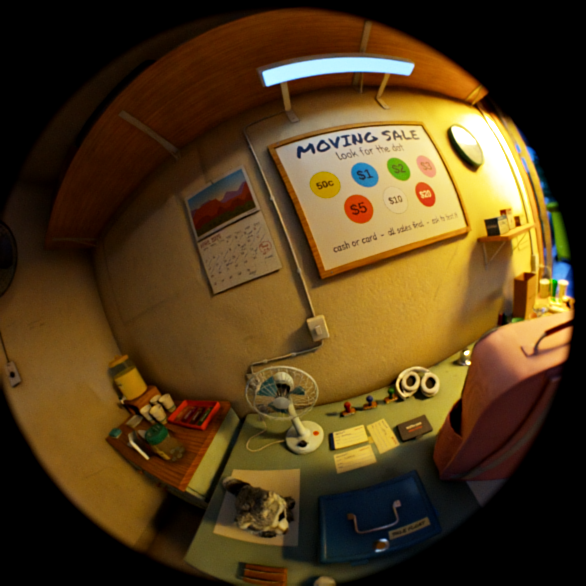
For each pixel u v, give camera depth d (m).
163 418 0.585
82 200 0.361
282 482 0.318
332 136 0.405
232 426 0.653
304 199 0.478
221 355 0.659
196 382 0.730
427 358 0.522
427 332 0.503
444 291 0.459
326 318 0.557
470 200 0.345
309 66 0.179
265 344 0.614
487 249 0.368
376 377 0.574
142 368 0.813
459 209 0.367
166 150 0.459
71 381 0.409
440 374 0.446
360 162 0.415
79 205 0.367
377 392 0.557
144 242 0.615
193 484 0.300
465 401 0.157
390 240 0.460
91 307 0.699
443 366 0.469
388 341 0.537
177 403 0.761
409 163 0.376
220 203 0.523
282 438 0.508
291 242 0.523
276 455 0.433
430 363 0.523
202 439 0.471
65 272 0.516
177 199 0.548
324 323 0.531
